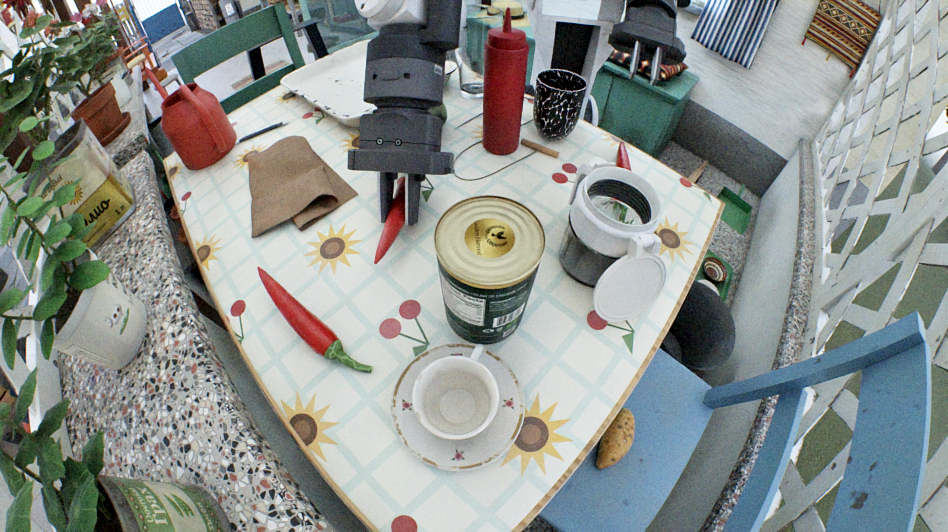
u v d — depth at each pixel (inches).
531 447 10.35
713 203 16.54
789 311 24.11
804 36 30.06
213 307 40.30
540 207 16.37
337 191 17.35
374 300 13.72
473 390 11.06
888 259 13.42
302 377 11.84
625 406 21.00
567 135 18.73
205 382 10.02
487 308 9.71
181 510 5.80
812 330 20.91
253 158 18.37
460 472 9.95
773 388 14.24
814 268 25.66
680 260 14.40
